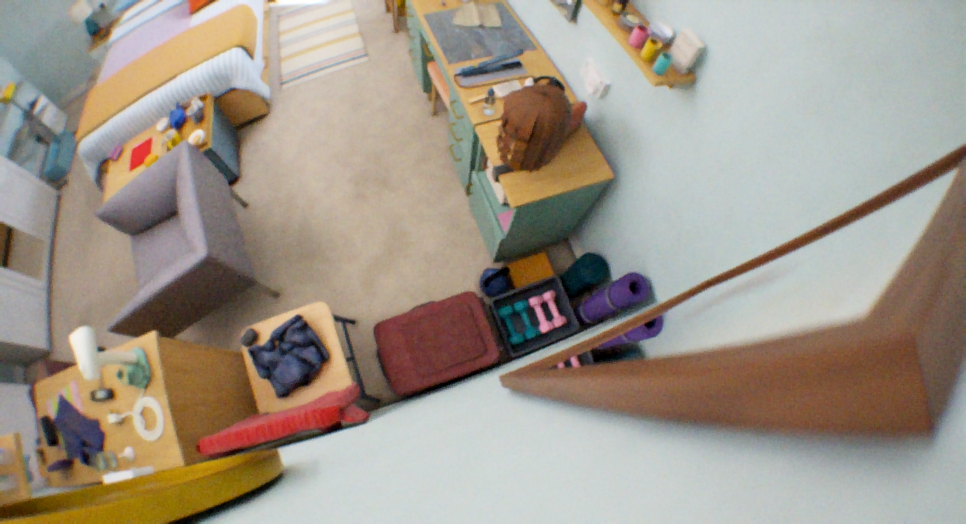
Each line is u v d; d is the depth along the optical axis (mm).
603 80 1189
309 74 2302
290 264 1902
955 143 244
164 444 775
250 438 823
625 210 1430
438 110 2260
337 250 1946
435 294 1920
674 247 1199
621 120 1230
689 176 1007
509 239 1611
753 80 644
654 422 131
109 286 1731
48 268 1656
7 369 1240
